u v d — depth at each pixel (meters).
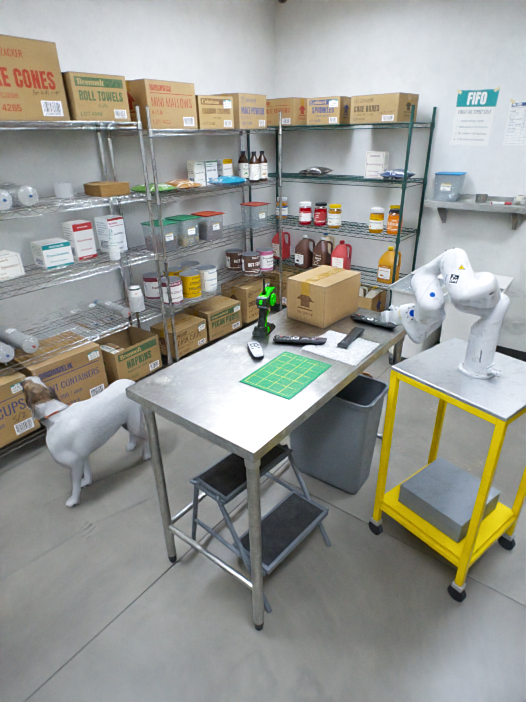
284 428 1.357
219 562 1.719
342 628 1.712
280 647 1.652
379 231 3.587
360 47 3.520
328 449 2.279
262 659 1.616
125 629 1.722
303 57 3.830
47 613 1.786
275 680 1.553
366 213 3.991
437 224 3.648
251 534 1.472
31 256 2.764
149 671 1.586
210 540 2.093
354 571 1.933
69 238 2.780
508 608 1.772
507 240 3.375
